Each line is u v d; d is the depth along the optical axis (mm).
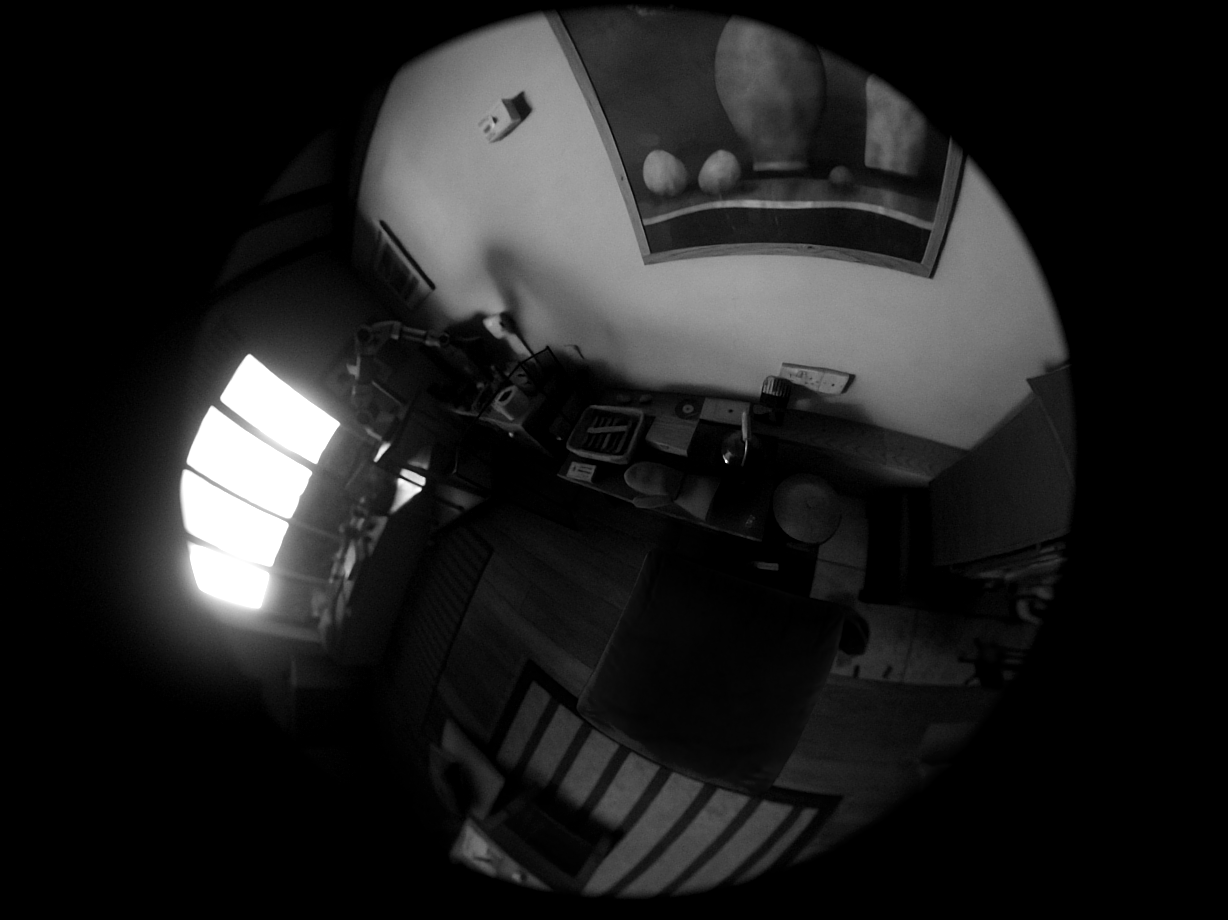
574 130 248
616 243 518
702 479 688
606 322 809
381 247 628
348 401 1111
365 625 981
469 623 1088
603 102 177
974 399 283
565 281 692
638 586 631
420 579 1400
